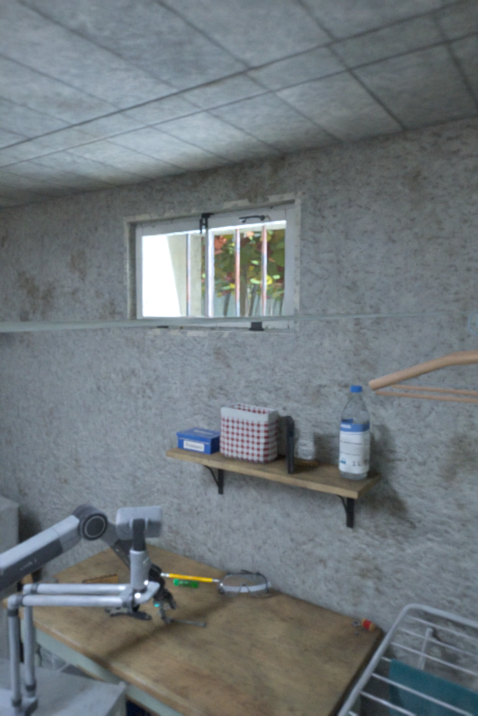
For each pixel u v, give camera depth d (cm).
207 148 161.5
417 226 145.0
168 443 205.9
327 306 162.6
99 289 222.4
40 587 104.9
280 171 168.7
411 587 153.3
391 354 151.6
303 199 164.4
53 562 257.0
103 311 222.1
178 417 201.7
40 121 139.3
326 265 161.7
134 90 119.4
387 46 99.1
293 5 86.0
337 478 149.8
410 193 145.6
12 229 256.8
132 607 95.8
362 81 114.1
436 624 149.9
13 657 102.4
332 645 150.2
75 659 161.7
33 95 122.5
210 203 185.3
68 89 119.1
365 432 147.1
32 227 247.0
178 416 201.7
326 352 163.6
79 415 236.9
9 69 109.4
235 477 187.6
